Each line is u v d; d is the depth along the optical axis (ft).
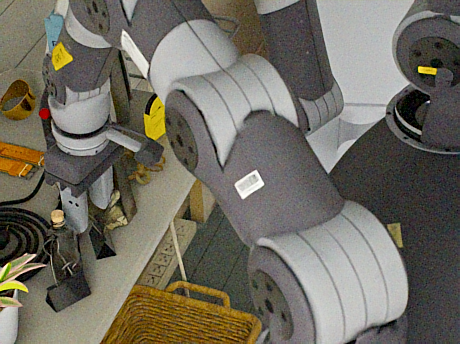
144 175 5.255
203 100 3.043
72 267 4.518
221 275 8.895
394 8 7.720
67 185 4.477
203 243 9.177
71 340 4.507
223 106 3.047
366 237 2.937
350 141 8.912
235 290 8.766
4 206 5.134
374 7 7.733
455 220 3.711
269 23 4.092
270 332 3.056
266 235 2.983
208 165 3.082
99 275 4.775
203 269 8.954
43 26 6.729
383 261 2.926
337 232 2.938
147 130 5.402
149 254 4.903
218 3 8.656
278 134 3.051
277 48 4.144
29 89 5.633
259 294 3.019
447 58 3.753
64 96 4.195
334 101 4.310
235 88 3.079
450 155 3.961
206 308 7.764
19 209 5.087
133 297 7.959
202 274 8.912
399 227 3.696
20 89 5.737
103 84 4.233
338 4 7.749
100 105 4.287
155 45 3.226
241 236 3.067
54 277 4.595
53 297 4.602
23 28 6.505
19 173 5.283
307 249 2.898
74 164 4.401
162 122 5.440
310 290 2.849
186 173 5.252
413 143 4.011
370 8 7.741
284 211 2.970
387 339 3.046
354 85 8.165
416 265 3.563
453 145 3.940
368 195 3.822
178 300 7.827
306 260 2.877
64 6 5.056
